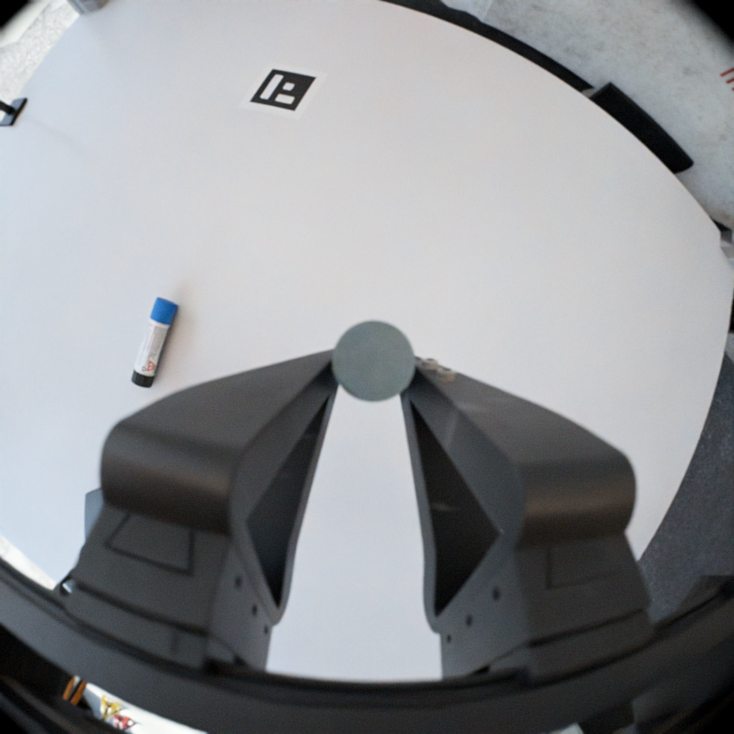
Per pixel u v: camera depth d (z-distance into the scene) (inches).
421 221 13.58
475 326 14.27
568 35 11.07
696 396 15.68
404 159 13.16
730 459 52.68
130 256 13.00
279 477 3.02
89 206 12.42
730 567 62.52
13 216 11.85
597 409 15.16
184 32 11.10
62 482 14.17
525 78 12.64
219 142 12.56
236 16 11.21
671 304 14.72
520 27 12.48
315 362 3.33
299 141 12.81
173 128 12.23
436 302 14.06
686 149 13.31
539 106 12.93
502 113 12.96
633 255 14.22
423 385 3.20
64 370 13.43
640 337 14.83
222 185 12.88
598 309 14.48
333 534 15.18
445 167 13.29
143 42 10.90
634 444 15.65
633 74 10.85
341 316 13.93
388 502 15.09
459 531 2.73
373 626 16.17
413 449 3.51
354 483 14.88
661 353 15.05
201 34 11.27
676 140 13.35
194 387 2.21
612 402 15.18
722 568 60.86
